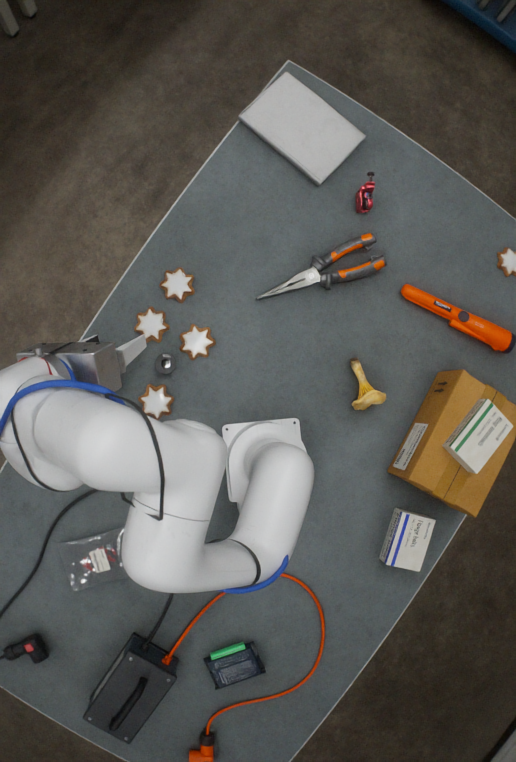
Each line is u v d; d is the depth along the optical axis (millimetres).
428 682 1800
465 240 1022
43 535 933
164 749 944
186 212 970
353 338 995
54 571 933
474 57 1871
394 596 994
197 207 972
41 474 570
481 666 1821
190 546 535
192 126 1755
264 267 982
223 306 973
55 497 937
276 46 1791
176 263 967
